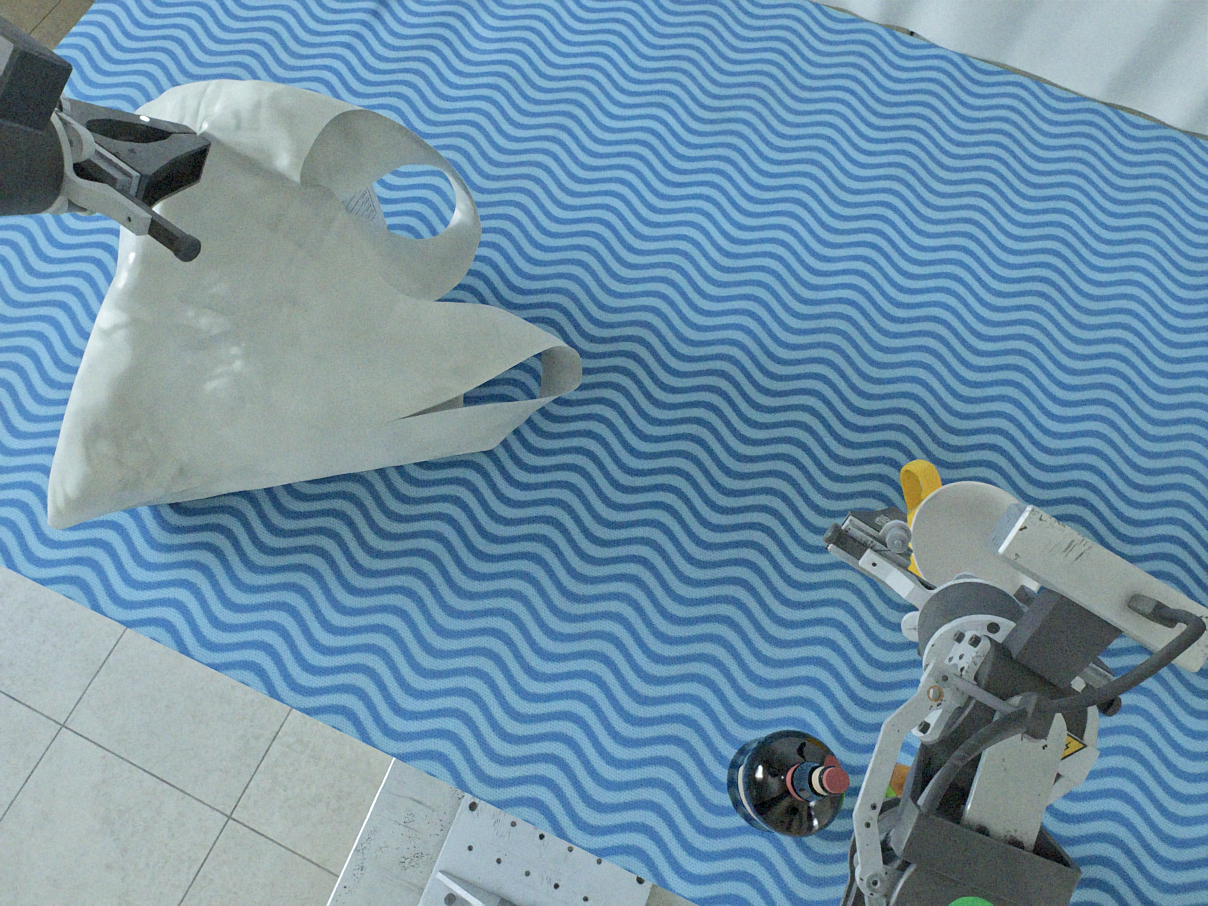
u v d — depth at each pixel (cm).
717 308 72.4
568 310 72.0
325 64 80.2
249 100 49.0
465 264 62.1
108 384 55.4
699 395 69.6
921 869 33.8
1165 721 61.9
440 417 61.2
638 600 63.8
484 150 77.3
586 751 60.1
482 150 77.3
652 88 80.3
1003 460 68.5
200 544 64.3
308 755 130.6
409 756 59.6
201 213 51.4
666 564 64.8
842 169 77.7
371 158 56.0
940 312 72.9
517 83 80.0
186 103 51.1
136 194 42.1
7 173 37.2
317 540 64.7
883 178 77.5
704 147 78.1
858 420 69.3
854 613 63.9
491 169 76.6
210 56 80.1
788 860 58.0
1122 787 60.2
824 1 84.2
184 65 79.7
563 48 81.6
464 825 83.8
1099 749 61.1
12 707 131.7
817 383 70.3
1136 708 62.1
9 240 72.8
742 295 72.9
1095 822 59.4
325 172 54.4
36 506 65.0
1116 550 66.2
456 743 60.0
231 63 79.9
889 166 78.0
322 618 62.7
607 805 58.9
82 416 56.7
